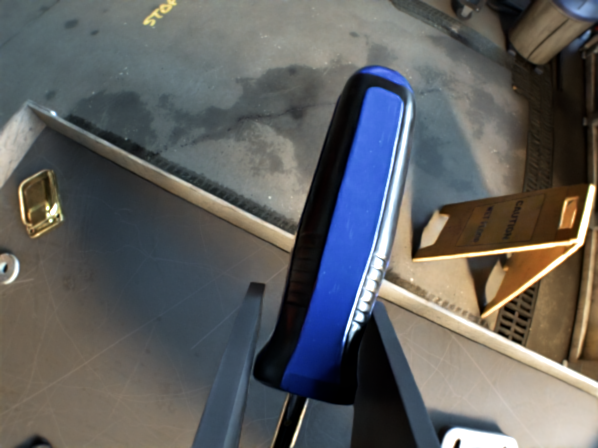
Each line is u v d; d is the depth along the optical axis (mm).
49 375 183
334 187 88
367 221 86
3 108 1133
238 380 56
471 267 1199
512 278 1010
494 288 1187
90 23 1325
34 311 194
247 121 1249
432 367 222
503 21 1778
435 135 1354
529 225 781
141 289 212
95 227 219
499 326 1147
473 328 204
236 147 1211
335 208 86
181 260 221
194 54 1320
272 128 1253
